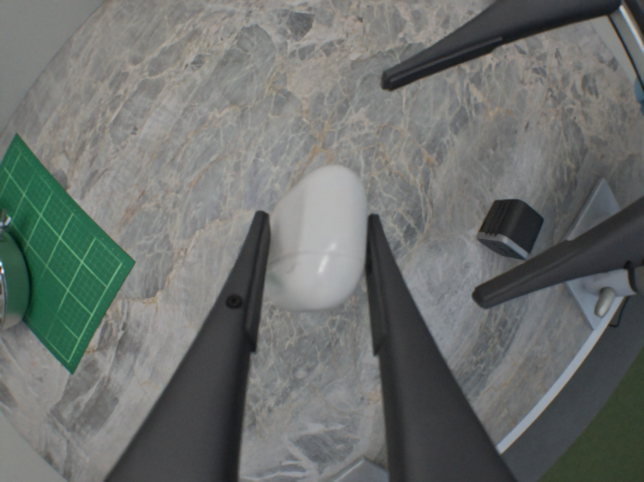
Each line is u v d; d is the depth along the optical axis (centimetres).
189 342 36.7
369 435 38.6
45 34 28.7
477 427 5.6
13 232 34.3
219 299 7.9
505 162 37.4
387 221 37.1
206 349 6.8
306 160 36.2
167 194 35.7
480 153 37.2
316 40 35.4
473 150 37.1
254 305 8.0
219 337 7.1
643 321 127.5
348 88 36.0
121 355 36.4
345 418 38.3
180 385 6.1
